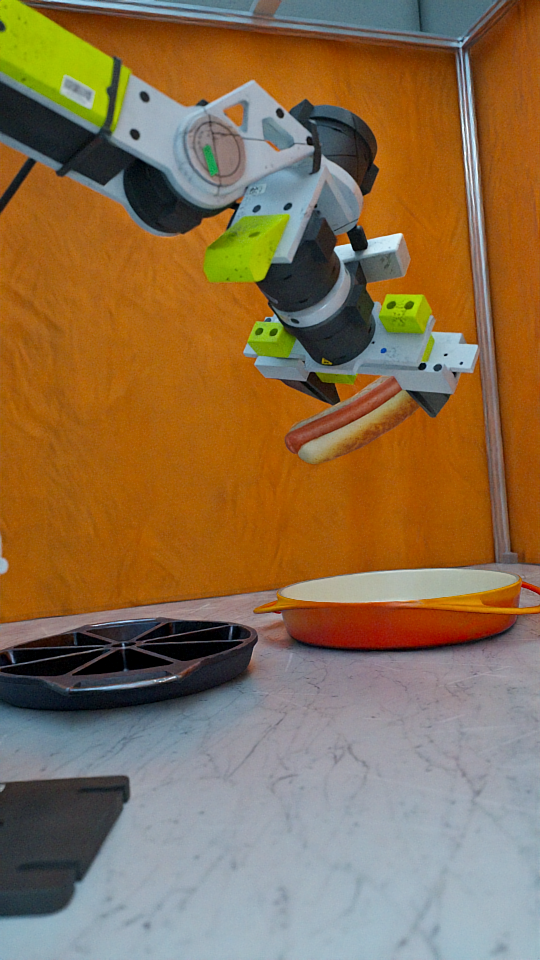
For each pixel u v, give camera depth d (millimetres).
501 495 1392
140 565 1220
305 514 1313
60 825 384
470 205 1398
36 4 1175
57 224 1192
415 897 313
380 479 1359
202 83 1273
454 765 450
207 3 1578
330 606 766
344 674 683
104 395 1203
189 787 449
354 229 617
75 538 1183
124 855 370
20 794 430
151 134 456
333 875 336
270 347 629
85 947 296
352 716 559
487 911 299
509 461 1392
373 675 671
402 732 516
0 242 1164
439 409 645
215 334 1264
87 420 1193
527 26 1261
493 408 1393
